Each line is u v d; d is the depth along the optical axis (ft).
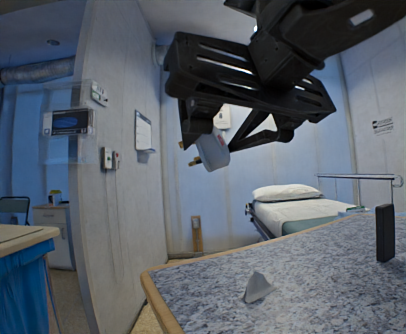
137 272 5.232
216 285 1.171
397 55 6.837
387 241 1.247
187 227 8.816
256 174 9.351
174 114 9.275
